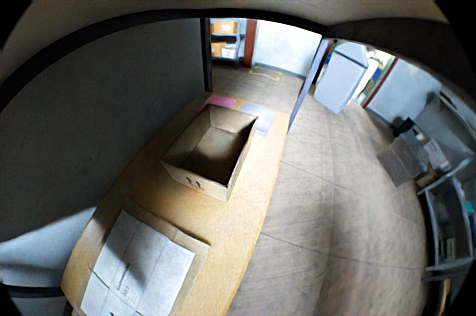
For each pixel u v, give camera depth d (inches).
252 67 70.39
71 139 10.20
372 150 37.68
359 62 27.77
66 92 7.47
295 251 20.36
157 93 22.28
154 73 19.26
